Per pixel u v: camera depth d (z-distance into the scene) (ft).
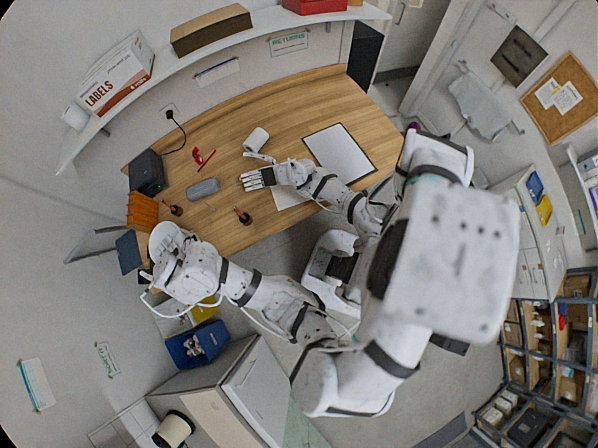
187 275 1.060
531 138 2.628
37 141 0.921
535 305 3.025
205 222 2.722
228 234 2.682
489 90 2.993
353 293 1.622
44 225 1.455
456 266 0.375
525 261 2.986
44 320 0.948
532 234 2.647
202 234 2.684
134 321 2.998
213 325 4.429
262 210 2.749
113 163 2.473
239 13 1.187
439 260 0.402
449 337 3.737
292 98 3.193
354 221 2.022
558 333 1.881
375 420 4.215
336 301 4.022
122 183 3.013
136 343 2.702
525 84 2.018
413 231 0.459
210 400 2.052
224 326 4.965
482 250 0.352
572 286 1.834
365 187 2.813
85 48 0.707
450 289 0.364
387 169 2.872
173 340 3.731
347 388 0.648
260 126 3.059
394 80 7.010
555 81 1.205
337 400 0.650
